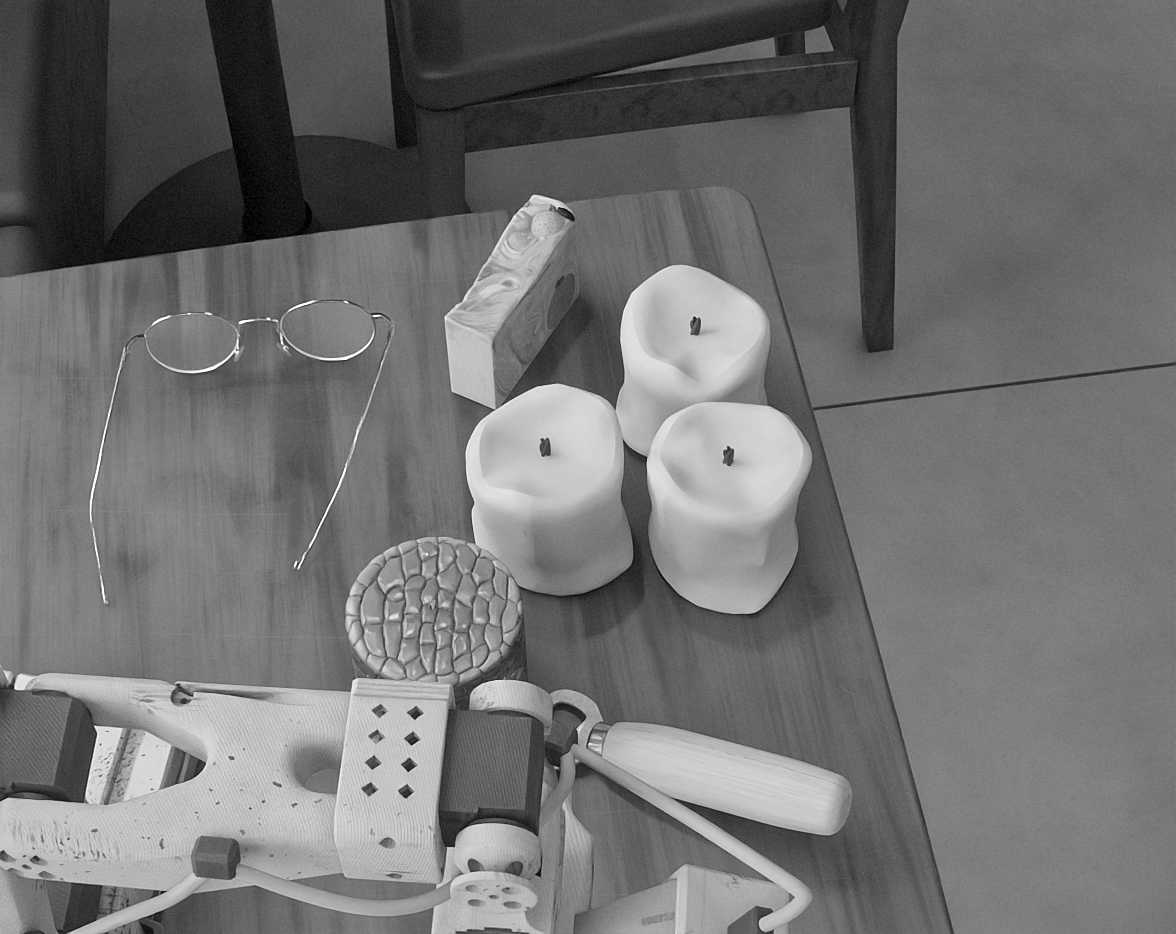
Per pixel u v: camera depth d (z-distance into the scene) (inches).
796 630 35.52
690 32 62.71
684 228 41.32
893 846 32.96
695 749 32.63
